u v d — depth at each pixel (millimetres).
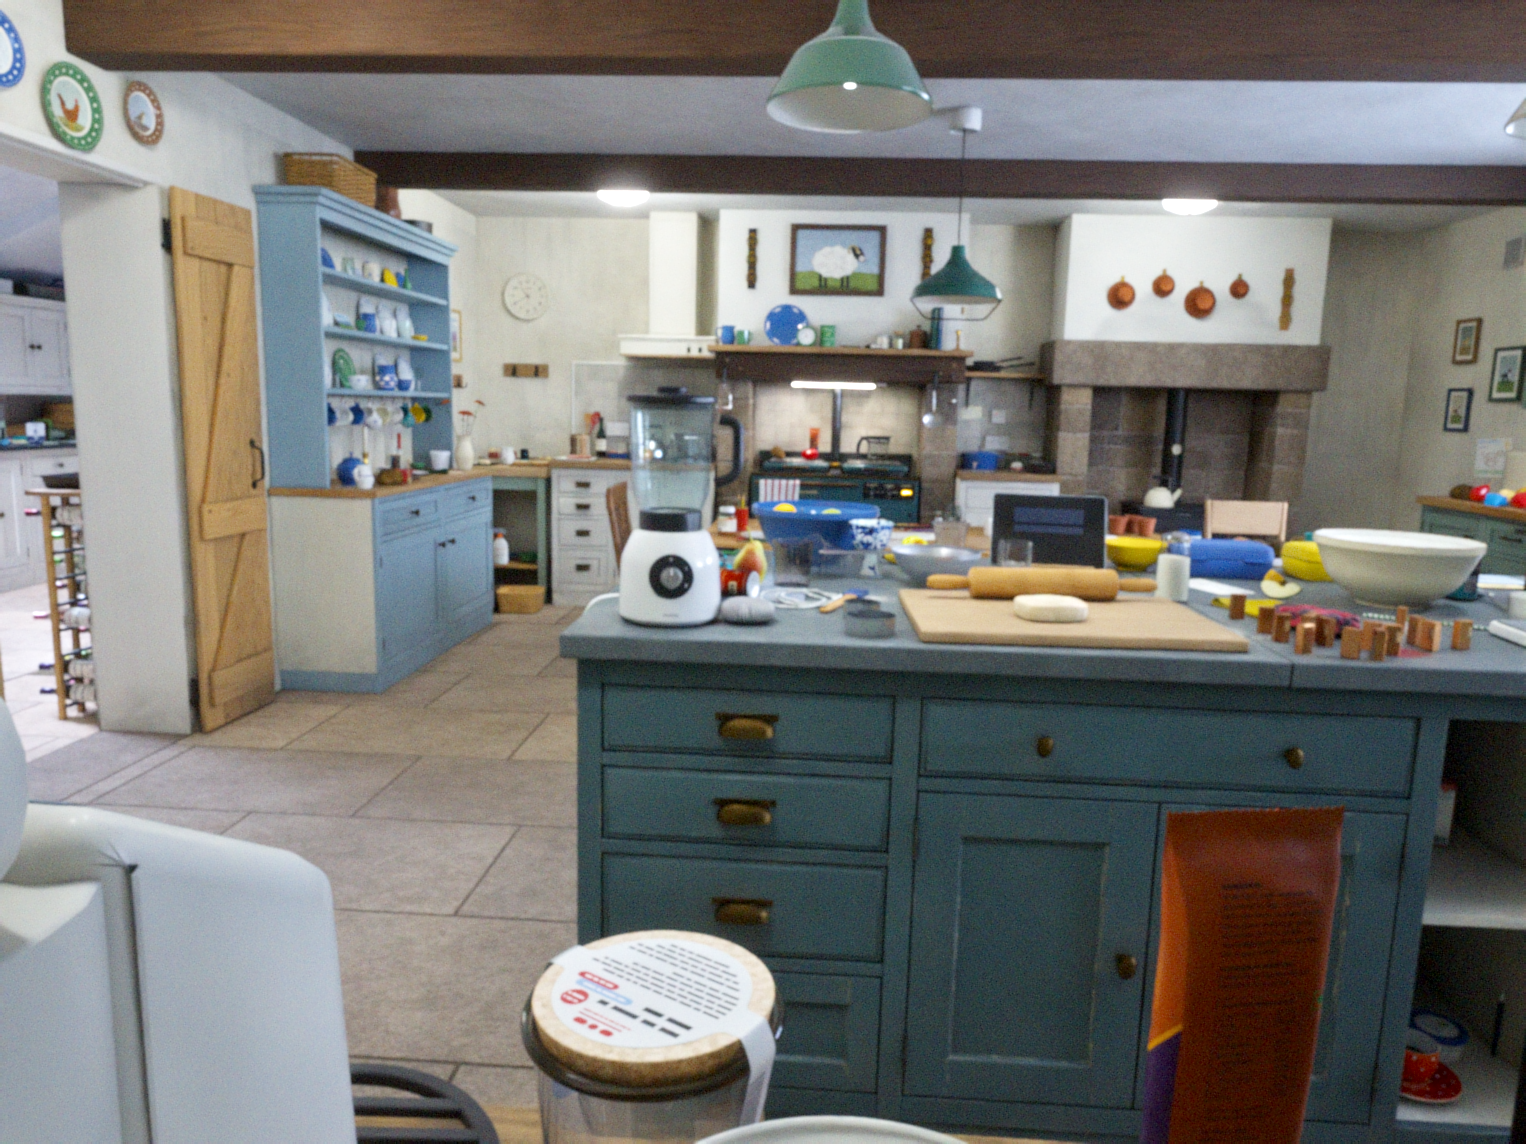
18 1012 170
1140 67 2984
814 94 2000
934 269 6167
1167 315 6108
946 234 6132
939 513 4670
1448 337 6059
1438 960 2031
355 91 4004
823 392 6702
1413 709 1539
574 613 6214
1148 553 2310
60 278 7304
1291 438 6175
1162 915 419
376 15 3032
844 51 1772
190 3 3058
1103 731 1572
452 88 3931
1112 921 1617
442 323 5632
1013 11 2926
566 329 6749
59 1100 180
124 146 3377
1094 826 1596
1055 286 6452
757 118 4233
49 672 4595
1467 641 1621
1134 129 4248
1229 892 403
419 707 4250
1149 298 6099
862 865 1634
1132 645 1562
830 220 6160
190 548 3802
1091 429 6617
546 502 6413
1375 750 1551
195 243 3625
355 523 4318
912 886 1793
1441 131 4158
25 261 6826
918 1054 1671
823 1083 1689
